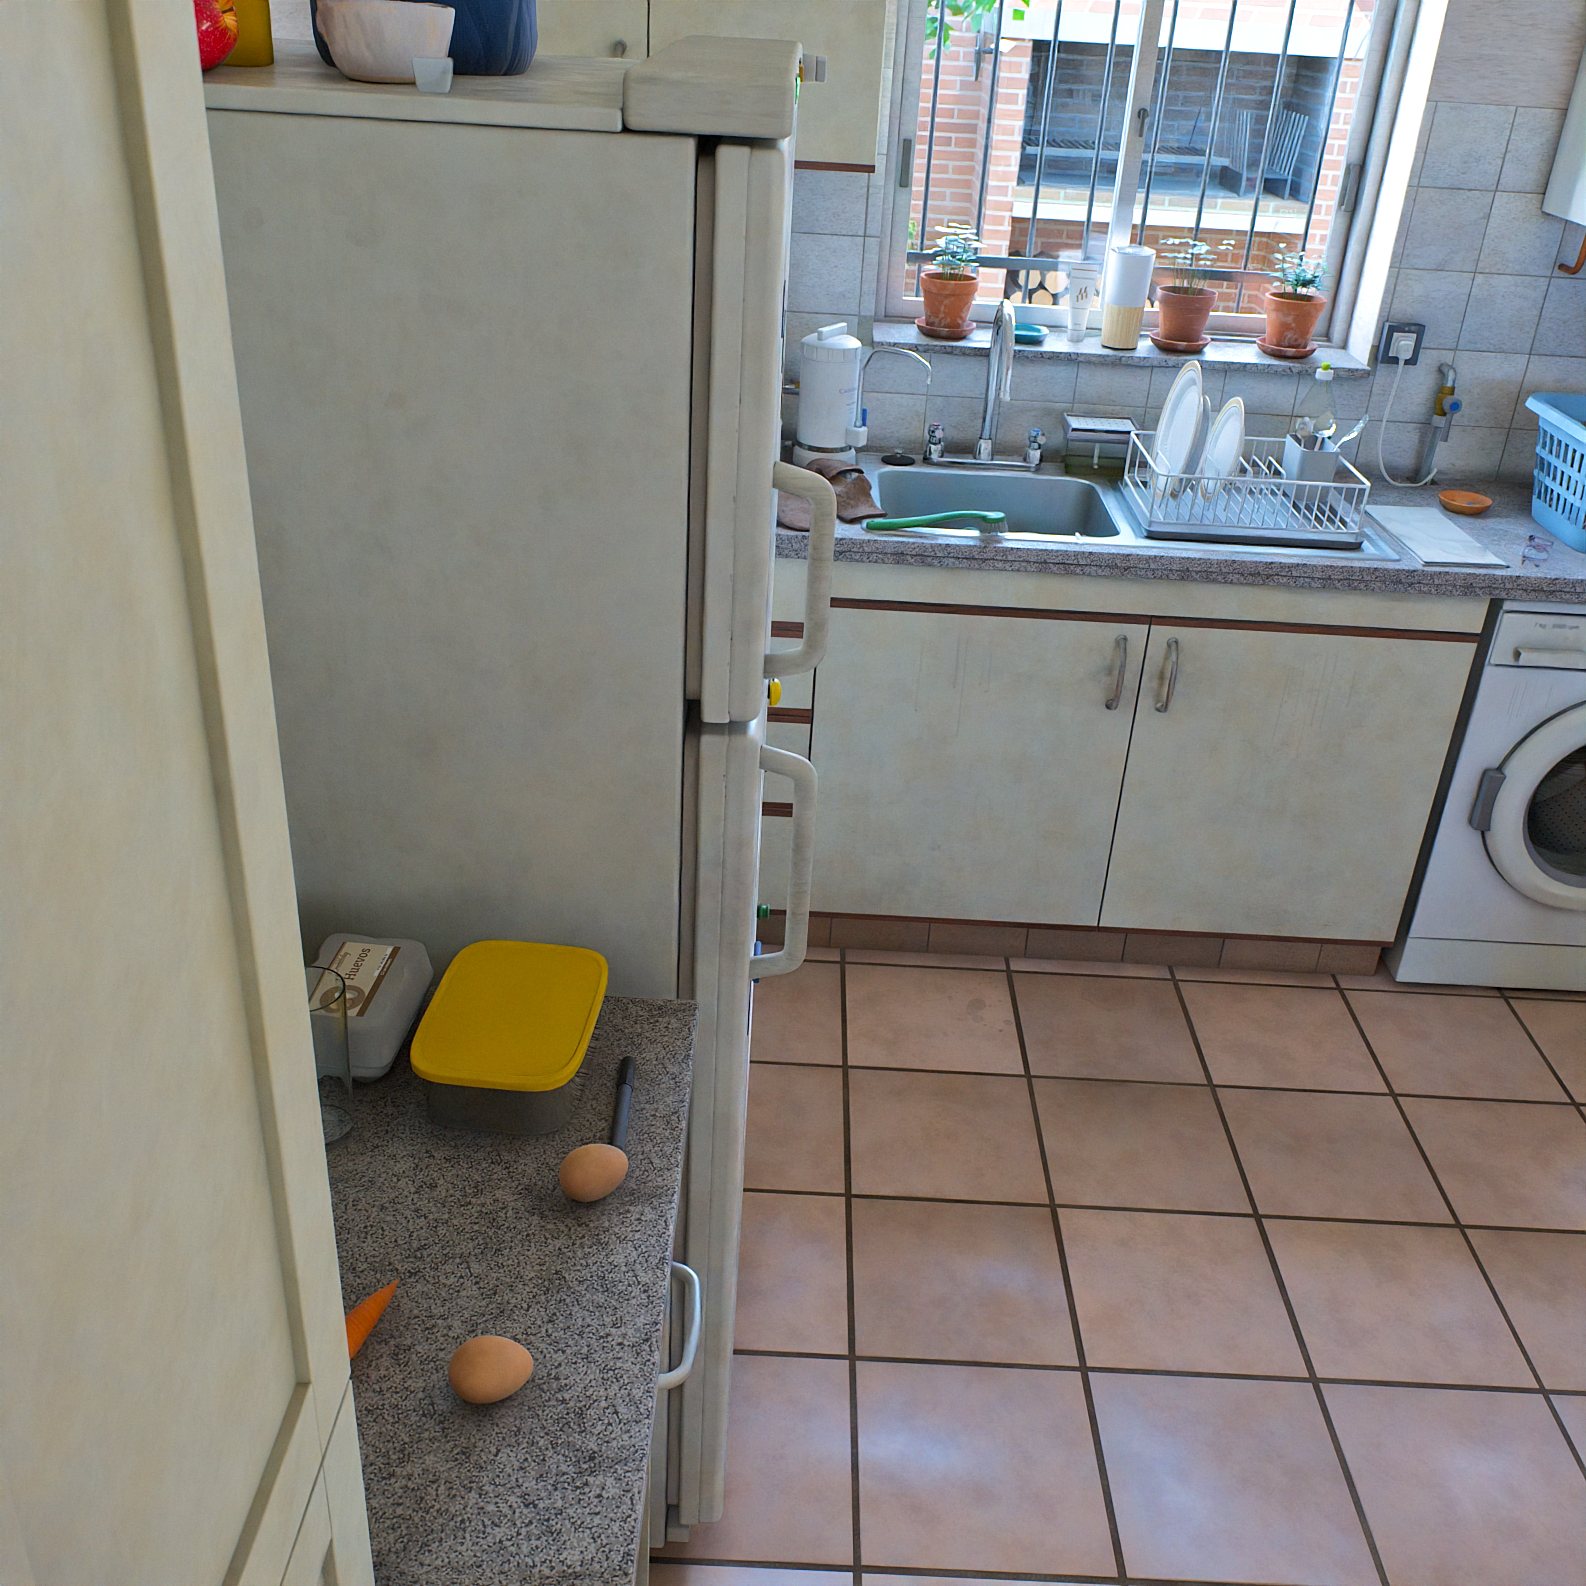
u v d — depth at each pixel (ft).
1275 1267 8.076
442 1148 4.202
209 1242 2.072
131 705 1.730
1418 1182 8.707
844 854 9.933
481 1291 3.764
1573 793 11.095
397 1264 3.826
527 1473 3.323
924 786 9.694
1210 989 10.273
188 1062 1.961
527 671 4.506
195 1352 2.042
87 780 1.630
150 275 1.700
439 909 4.896
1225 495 9.668
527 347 4.070
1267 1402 7.294
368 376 4.111
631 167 3.859
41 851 1.536
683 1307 5.751
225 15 3.998
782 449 10.388
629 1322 3.704
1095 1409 7.208
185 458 1.796
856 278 10.080
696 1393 5.910
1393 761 9.568
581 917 4.903
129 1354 1.823
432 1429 3.408
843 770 9.649
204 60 3.964
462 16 4.364
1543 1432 7.227
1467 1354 7.619
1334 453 9.452
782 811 9.787
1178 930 10.169
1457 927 10.161
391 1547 3.153
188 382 1.776
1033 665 9.298
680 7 8.387
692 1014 4.794
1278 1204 8.488
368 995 4.416
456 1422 3.428
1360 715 9.424
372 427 4.175
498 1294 3.759
